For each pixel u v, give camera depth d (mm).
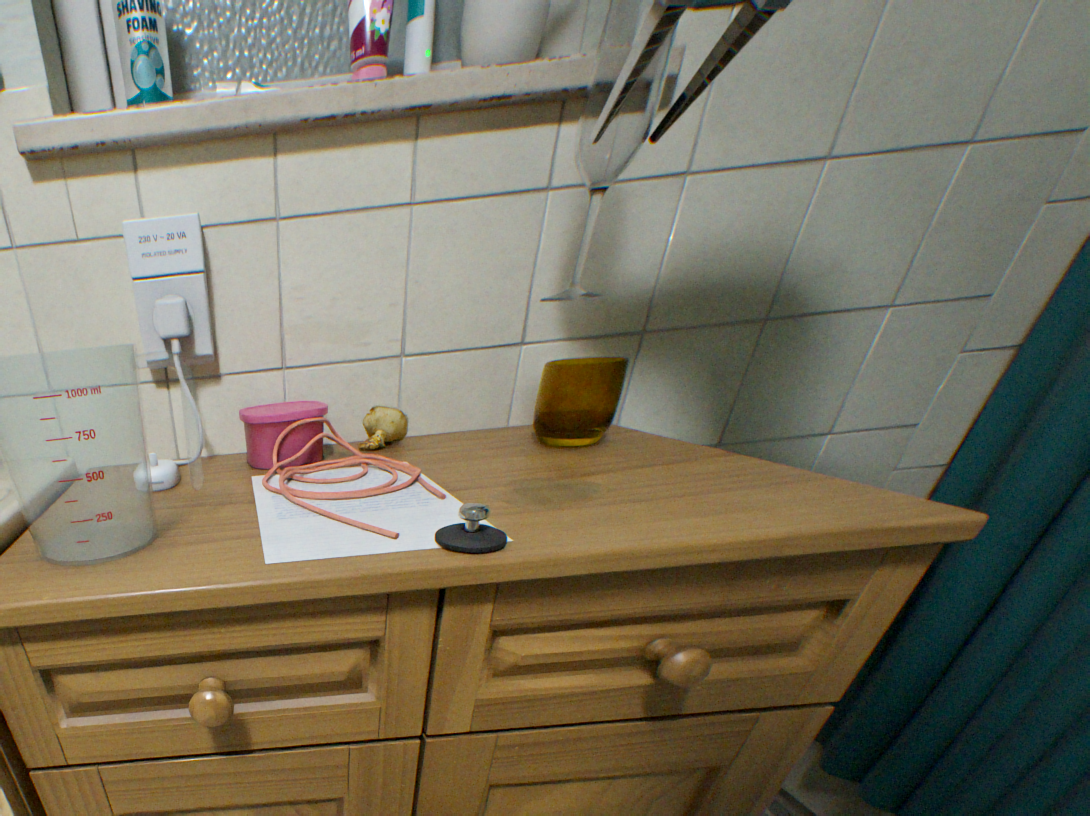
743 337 641
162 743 427
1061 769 615
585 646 388
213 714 368
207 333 599
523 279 604
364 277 599
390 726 423
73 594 346
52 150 521
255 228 573
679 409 684
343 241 581
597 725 430
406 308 618
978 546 666
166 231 549
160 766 441
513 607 367
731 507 374
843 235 589
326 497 473
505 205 568
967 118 539
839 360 657
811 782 967
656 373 660
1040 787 632
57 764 437
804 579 360
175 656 383
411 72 552
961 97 531
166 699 408
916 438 711
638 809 487
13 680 390
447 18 584
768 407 685
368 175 552
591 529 362
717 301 620
